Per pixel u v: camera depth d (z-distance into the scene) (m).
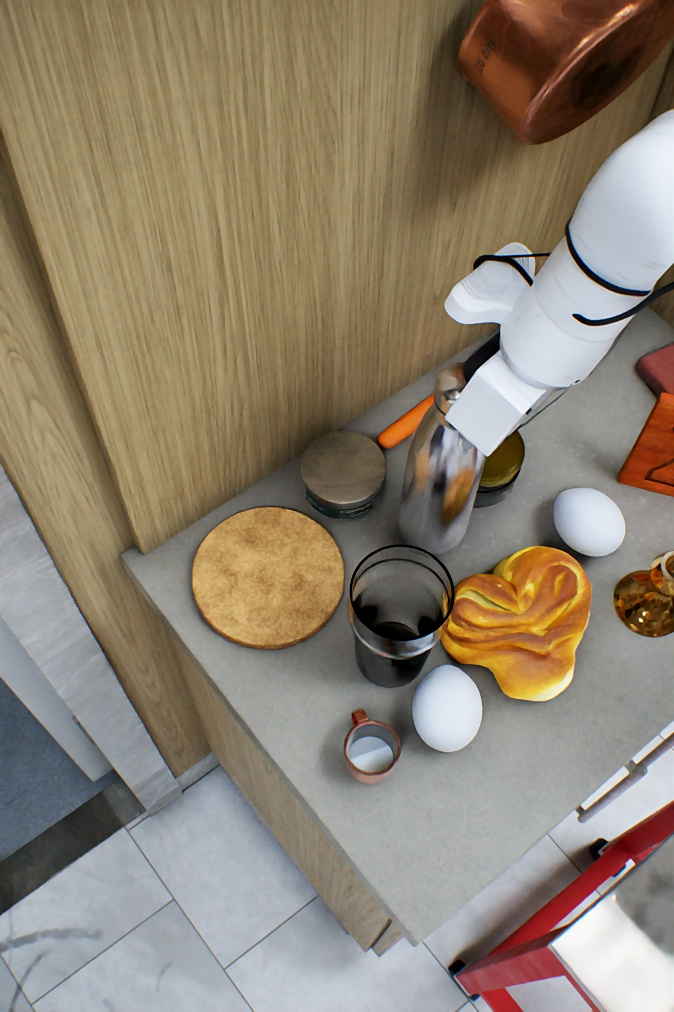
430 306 0.983
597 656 0.933
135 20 0.515
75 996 1.580
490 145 0.835
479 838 0.847
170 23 0.531
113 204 0.606
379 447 1.045
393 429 1.043
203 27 0.548
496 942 1.641
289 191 0.709
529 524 1.003
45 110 0.521
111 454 0.809
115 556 0.975
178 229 0.663
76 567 0.940
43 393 0.724
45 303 0.657
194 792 1.760
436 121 0.760
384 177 0.772
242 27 0.566
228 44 0.569
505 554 0.985
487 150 0.838
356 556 0.981
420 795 0.865
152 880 1.680
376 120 0.712
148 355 0.744
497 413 0.703
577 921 0.920
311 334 0.876
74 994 1.582
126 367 0.737
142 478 0.867
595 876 1.504
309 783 0.868
